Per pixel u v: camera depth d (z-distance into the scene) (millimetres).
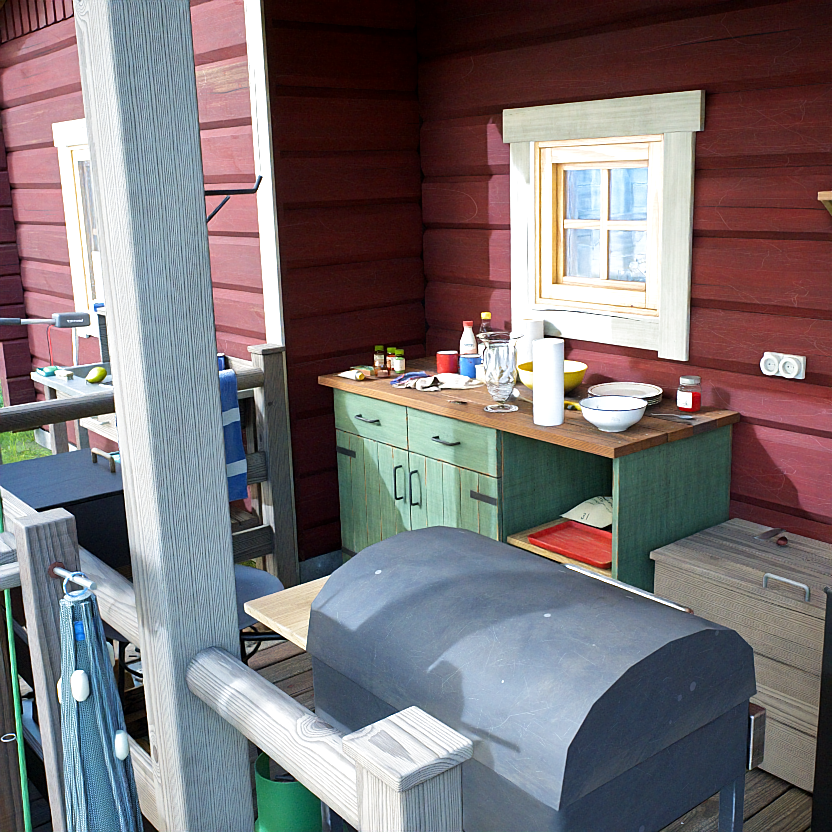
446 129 4072
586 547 3221
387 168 4134
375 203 4147
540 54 3611
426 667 1589
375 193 4116
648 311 3427
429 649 1609
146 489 1469
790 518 3149
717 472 3220
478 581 1719
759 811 2667
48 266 6000
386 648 1668
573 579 1724
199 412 1475
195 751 1566
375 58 4011
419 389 3662
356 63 3959
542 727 1399
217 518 1523
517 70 3711
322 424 4136
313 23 3834
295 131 3835
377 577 1804
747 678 1626
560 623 1554
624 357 3572
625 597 1647
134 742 1910
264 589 2602
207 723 1571
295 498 4113
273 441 3911
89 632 1321
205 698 1487
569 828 1394
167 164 1382
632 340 3483
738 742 1647
